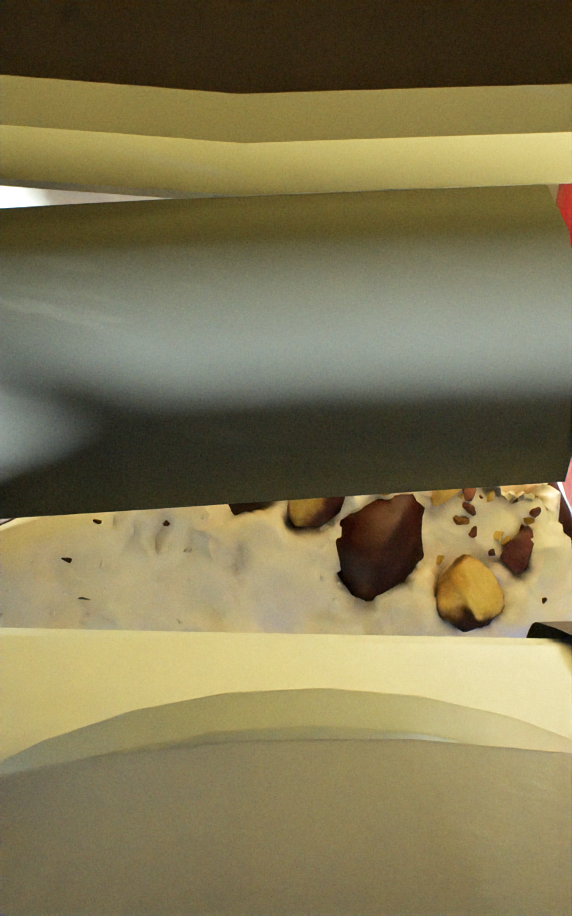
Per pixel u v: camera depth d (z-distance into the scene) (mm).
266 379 116
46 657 161
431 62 84
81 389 114
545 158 74
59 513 119
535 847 60
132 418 115
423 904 56
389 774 65
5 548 195
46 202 321
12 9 82
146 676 158
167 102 72
